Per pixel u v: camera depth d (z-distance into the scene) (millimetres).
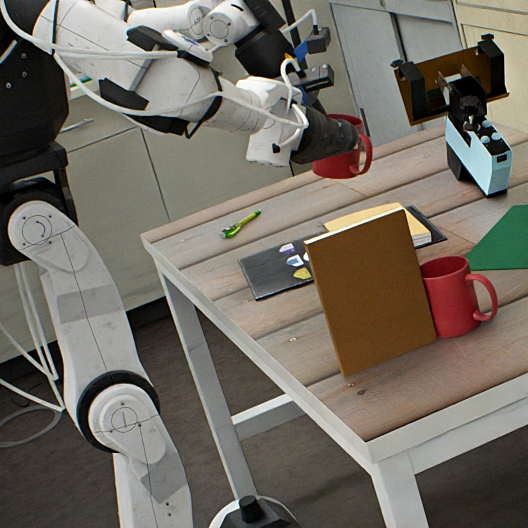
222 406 2922
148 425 2134
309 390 1881
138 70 1641
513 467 2962
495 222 2317
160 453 2162
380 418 1756
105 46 1628
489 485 2918
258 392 3608
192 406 3626
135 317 4249
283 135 1911
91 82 3836
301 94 1922
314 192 2718
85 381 2106
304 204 2660
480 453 3050
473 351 1873
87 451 3528
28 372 4149
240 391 3641
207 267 2454
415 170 2695
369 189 2649
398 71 2406
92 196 3988
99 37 1627
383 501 1788
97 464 3444
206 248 2557
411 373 1855
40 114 1868
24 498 3367
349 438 1775
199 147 4085
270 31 2127
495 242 2223
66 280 2005
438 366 1856
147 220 4097
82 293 2028
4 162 1915
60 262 1982
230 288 2324
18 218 1925
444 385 1800
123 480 2229
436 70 2427
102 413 2092
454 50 3283
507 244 2203
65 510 3256
